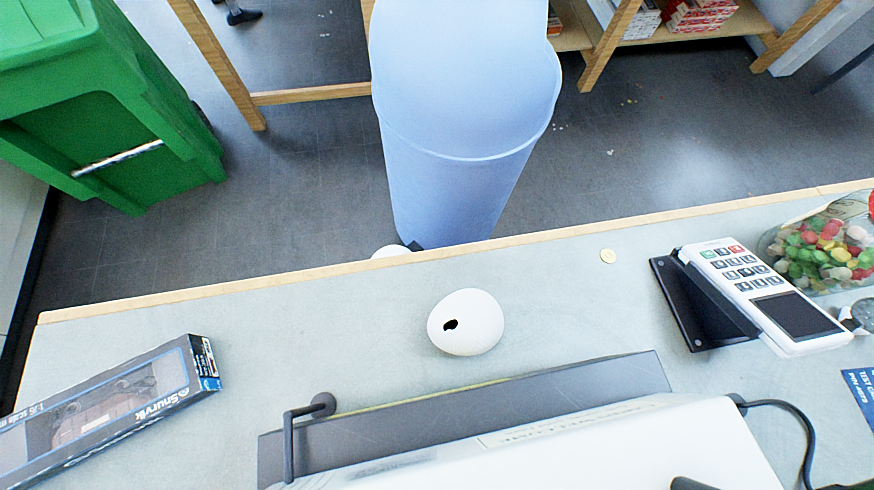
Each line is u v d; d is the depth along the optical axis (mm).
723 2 1728
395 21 620
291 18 2017
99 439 353
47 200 1442
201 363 398
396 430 322
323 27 2003
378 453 314
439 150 769
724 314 439
